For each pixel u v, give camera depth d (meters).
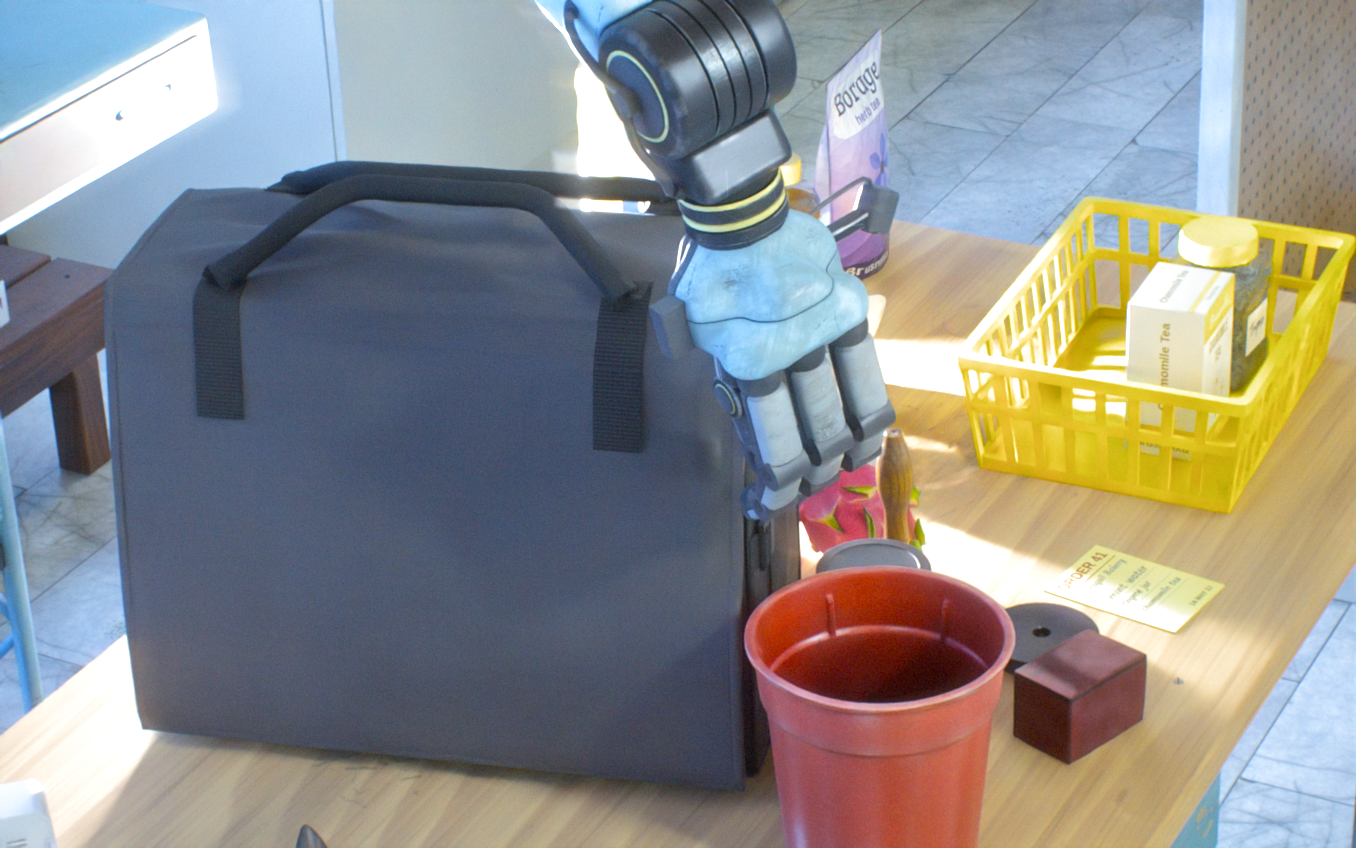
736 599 2.042
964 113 5.127
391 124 4.476
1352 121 4.094
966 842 2.028
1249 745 3.571
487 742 2.131
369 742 2.154
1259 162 3.772
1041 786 2.129
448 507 2.065
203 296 2.061
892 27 5.456
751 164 1.794
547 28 4.810
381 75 4.429
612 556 2.049
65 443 4.200
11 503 2.746
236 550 2.112
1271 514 2.423
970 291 2.769
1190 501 2.434
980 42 5.383
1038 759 2.157
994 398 2.524
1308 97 3.900
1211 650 2.264
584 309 2.019
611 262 2.019
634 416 2.012
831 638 2.077
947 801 1.991
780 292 1.803
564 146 4.986
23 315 4.012
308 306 2.048
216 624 2.136
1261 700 2.241
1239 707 2.202
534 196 2.051
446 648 2.101
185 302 2.065
